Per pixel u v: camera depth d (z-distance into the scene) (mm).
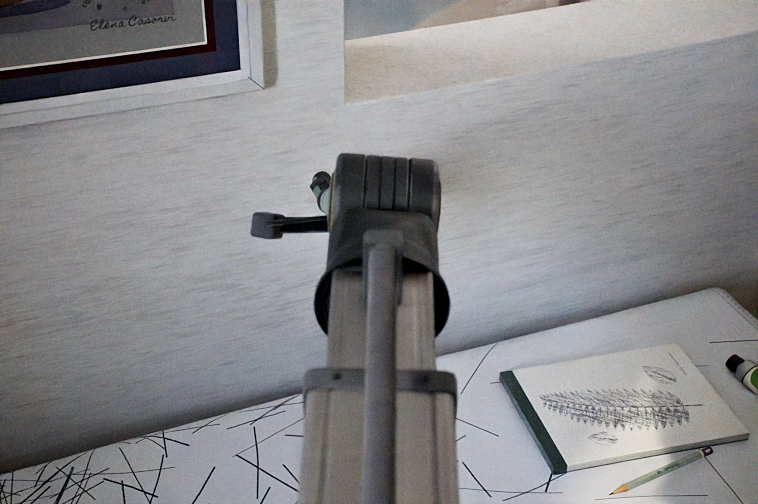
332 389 563
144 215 1070
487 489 1070
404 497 512
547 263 1322
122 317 1124
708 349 1254
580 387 1180
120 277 1097
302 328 1225
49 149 997
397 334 608
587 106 1215
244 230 1125
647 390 1178
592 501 1061
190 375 1199
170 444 1112
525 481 1080
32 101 951
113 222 1061
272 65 1037
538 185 1249
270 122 1069
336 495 512
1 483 1070
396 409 554
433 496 514
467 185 1208
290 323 1215
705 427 1134
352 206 716
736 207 1398
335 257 672
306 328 1228
